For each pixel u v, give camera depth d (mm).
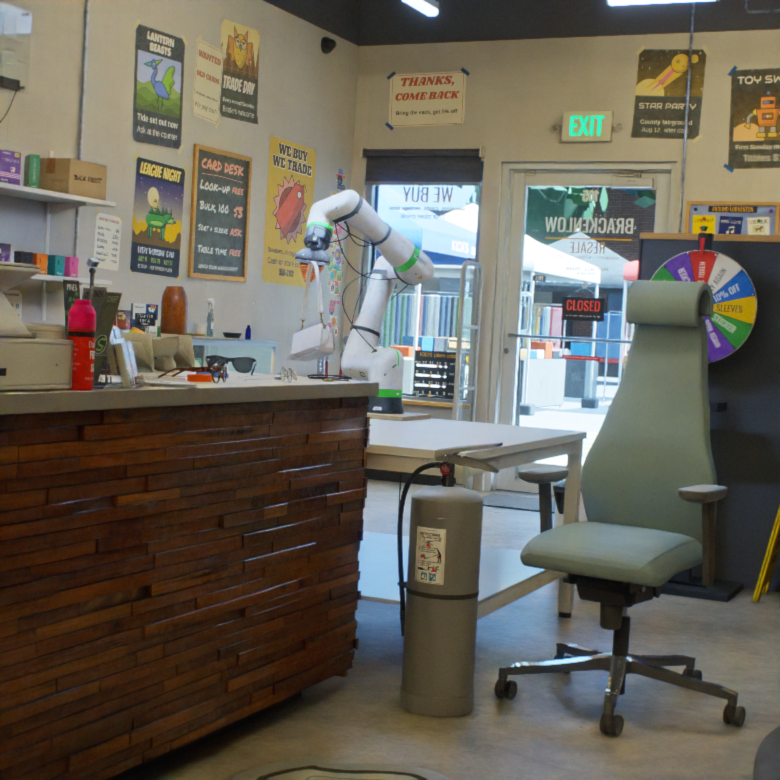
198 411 3035
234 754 3274
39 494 2561
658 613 5266
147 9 7130
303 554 3527
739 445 5927
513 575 4604
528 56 8850
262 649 3364
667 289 3987
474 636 3748
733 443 5938
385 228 5158
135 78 7076
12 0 6188
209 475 3081
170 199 7440
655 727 3699
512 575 4603
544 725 3663
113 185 6972
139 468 2850
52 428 2580
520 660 4384
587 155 8691
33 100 6368
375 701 3810
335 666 3746
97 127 6819
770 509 5874
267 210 8399
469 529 3691
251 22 8079
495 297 9020
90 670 2738
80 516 2663
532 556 3757
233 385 3185
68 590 2650
